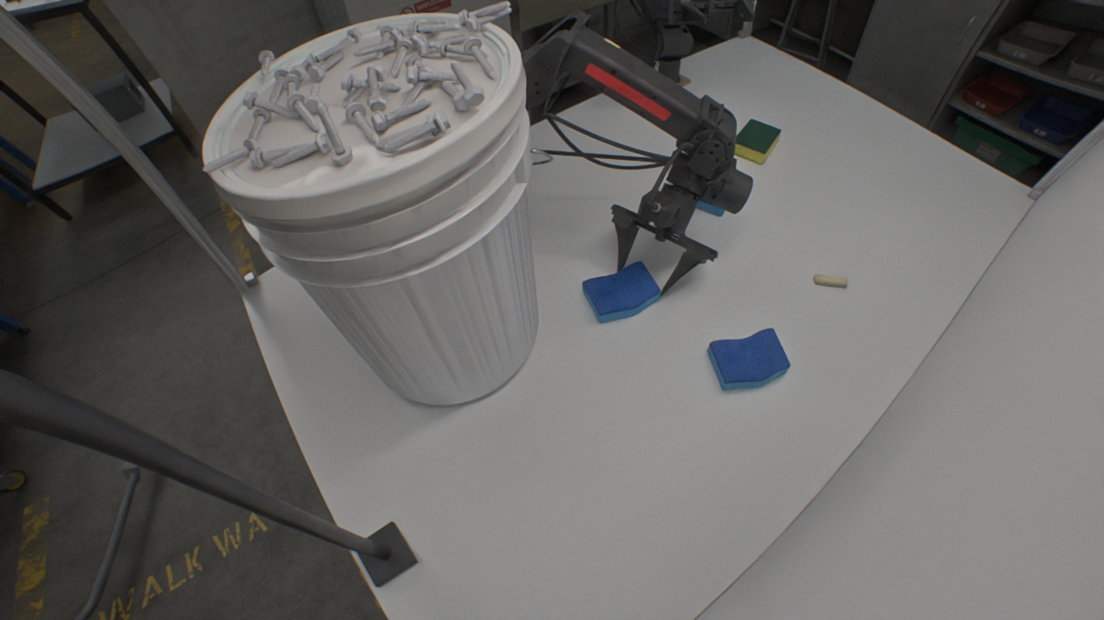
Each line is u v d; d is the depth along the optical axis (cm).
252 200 32.4
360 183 31.9
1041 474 14.6
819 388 64.0
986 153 191.1
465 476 60.0
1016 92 183.4
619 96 60.8
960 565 14.3
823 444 59.3
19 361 172.9
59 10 179.7
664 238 72.1
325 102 41.0
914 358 65.3
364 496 58.6
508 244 48.8
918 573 16.3
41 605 119.6
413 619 49.6
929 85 184.2
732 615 36.4
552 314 73.8
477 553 54.2
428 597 51.2
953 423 28.0
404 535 55.6
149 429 152.3
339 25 154.7
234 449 147.8
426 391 60.6
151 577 122.8
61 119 254.0
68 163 222.5
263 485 140.4
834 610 20.2
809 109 103.0
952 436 26.1
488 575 52.7
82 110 48.3
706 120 59.5
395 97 40.2
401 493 58.8
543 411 64.8
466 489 59.0
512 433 63.2
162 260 204.0
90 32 411.0
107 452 20.2
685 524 55.0
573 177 91.4
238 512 135.0
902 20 179.0
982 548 14.1
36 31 421.8
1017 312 34.2
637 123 100.7
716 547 53.1
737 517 55.0
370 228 36.2
